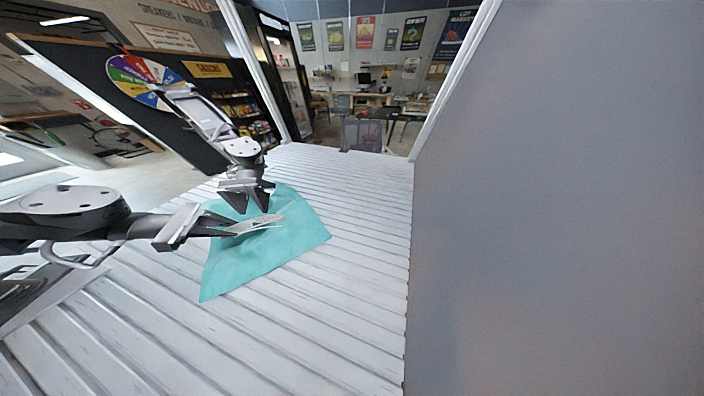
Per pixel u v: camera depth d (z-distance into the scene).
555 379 0.083
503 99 0.215
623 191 0.082
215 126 0.340
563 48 0.147
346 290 0.328
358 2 3.013
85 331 0.268
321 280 0.344
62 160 1.943
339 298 0.308
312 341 0.263
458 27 2.927
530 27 0.209
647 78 0.087
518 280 0.118
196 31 2.909
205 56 1.527
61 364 0.237
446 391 0.148
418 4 2.831
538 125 0.146
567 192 0.106
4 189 1.670
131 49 1.124
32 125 1.694
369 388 0.220
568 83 0.131
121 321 0.279
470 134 0.278
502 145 0.186
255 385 0.221
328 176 0.681
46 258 0.171
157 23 2.464
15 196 1.571
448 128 0.418
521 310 0.109
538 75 0.167
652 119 0.080
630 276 0.071
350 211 0.506
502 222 0.149
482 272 0.153
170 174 1.940
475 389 0.122
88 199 0.174
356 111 4.462
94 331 0.273
